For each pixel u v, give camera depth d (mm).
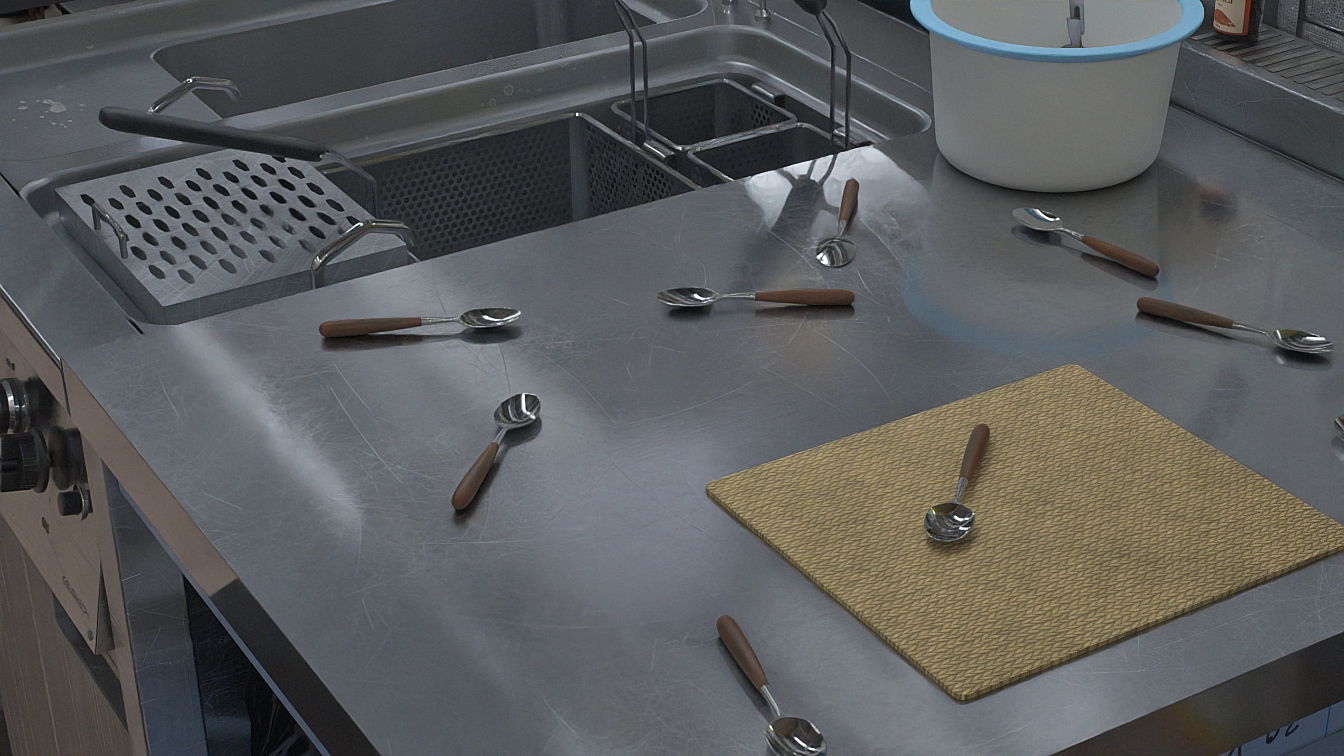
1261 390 1665
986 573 1453
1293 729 1435
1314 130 2007
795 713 1333
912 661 1374
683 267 1863
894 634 1395
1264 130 2061
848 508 1524
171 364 1730
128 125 1907
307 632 1414
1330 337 1736
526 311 1798
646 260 1876
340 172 2211
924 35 2377
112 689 2100
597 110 2347
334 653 1394
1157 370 1694
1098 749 1315
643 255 1885
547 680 1366
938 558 1469
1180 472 1558
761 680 1343
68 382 1746
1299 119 2020
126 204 2046
